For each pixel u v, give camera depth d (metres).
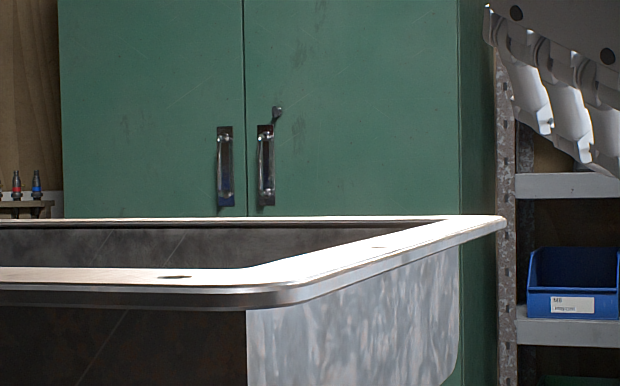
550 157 2.444
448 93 2.042
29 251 0.654
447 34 2.036
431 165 2.062
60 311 0.295
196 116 2.238
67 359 0.295
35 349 0.299
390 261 0.325
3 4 2.958
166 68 2.257
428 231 0.441
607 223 2.406
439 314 0.513
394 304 0.427
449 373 0.536
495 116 2.484
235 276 0.259
